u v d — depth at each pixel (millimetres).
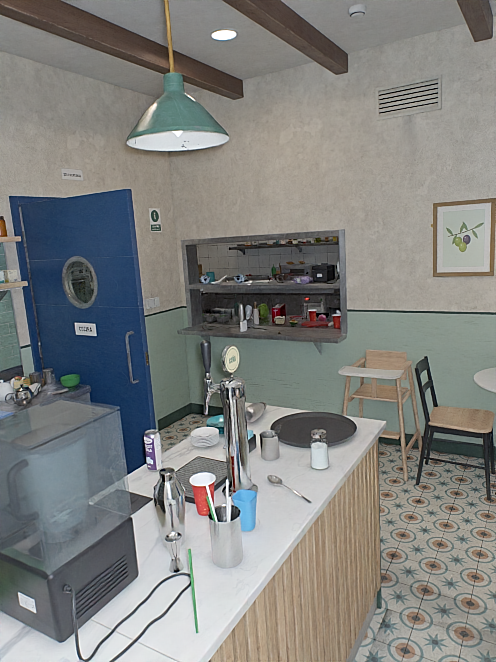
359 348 4054
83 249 3081
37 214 3255
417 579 2507
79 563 1089
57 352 3419
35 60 3403
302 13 2943
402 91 3526
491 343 3545
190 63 3524
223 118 4284
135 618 1125
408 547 2759
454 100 3376
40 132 3472
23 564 1073
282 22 2773
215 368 4841
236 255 8440
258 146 4168
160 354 4651
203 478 1557
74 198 3038
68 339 3328
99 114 3917
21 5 2400
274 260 8093
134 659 1015
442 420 3305
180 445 2048
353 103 3713
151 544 1394
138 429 3122
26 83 3367
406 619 2260
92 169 3878
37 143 3455
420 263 3687
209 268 8773
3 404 2817
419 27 3274
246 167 4261
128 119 4187
